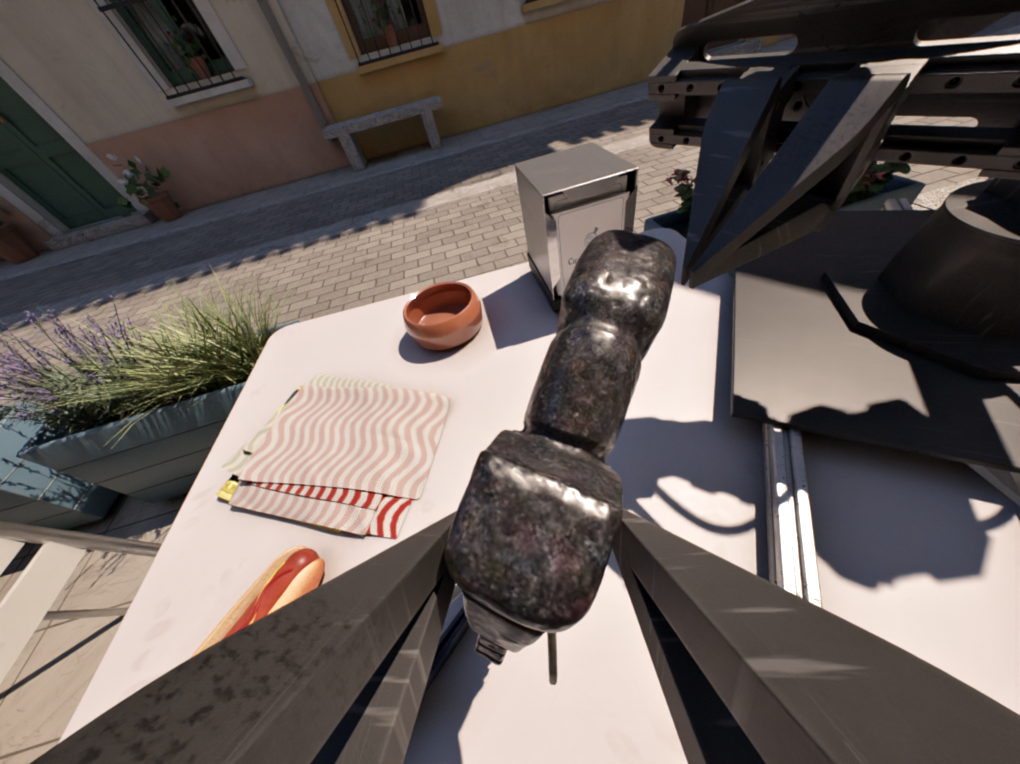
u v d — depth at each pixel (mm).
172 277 2898
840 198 137
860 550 221
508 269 539
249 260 2845
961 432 232
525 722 196
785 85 127
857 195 1036
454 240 2377
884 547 219
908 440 235
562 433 88
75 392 943
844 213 429
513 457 77
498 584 62
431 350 438
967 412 241
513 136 3987
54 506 1141
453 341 415
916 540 219
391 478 307
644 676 199
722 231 123
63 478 1175
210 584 284
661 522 253
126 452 1043
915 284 290
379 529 286
